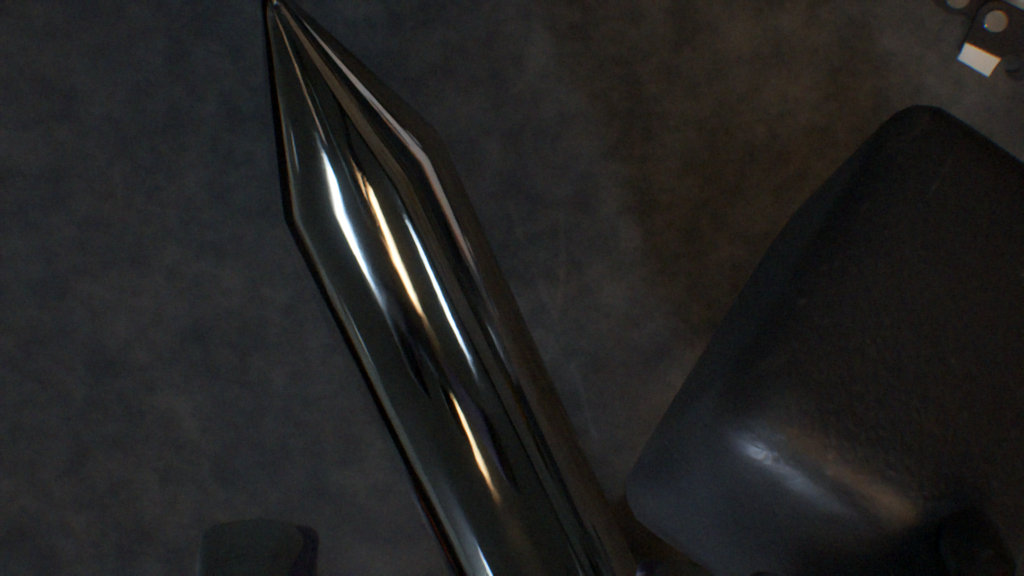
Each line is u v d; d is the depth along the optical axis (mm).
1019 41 340
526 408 335
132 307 382
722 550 149
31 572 407
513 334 334
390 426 335
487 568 341
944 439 135
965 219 139
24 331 387
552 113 358
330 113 319
